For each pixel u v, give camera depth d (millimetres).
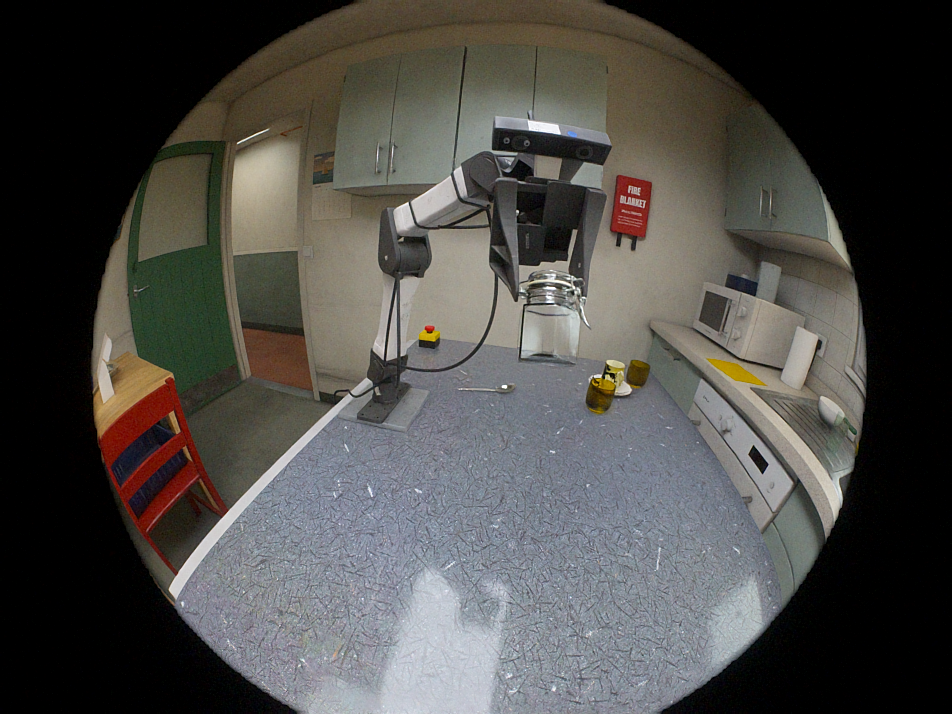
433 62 868
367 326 1782
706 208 1153
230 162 1499
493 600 339
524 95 894
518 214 304
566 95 863
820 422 524
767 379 799
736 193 951
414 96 953
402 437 657
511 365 1083
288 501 443
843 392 536
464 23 930
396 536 422
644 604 318
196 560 276
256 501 424
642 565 382
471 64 857
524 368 1068
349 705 168
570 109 888
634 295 1424
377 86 942
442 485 537
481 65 855
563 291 257
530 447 662
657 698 160
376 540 410
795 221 585
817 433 473
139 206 785
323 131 1320
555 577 374
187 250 1407
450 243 1498
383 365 642
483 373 1002
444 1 673
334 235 1582
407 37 1003
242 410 1845
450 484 541
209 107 980
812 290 750
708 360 905
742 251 1182
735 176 927
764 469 532
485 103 933
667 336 1222
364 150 1084
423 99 956
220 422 1670
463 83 904
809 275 758
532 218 307
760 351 912
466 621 308
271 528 384
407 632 284
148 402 518
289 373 2453
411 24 907
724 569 341
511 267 285
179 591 199
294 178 2592
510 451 645
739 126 745
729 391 731
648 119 1036
